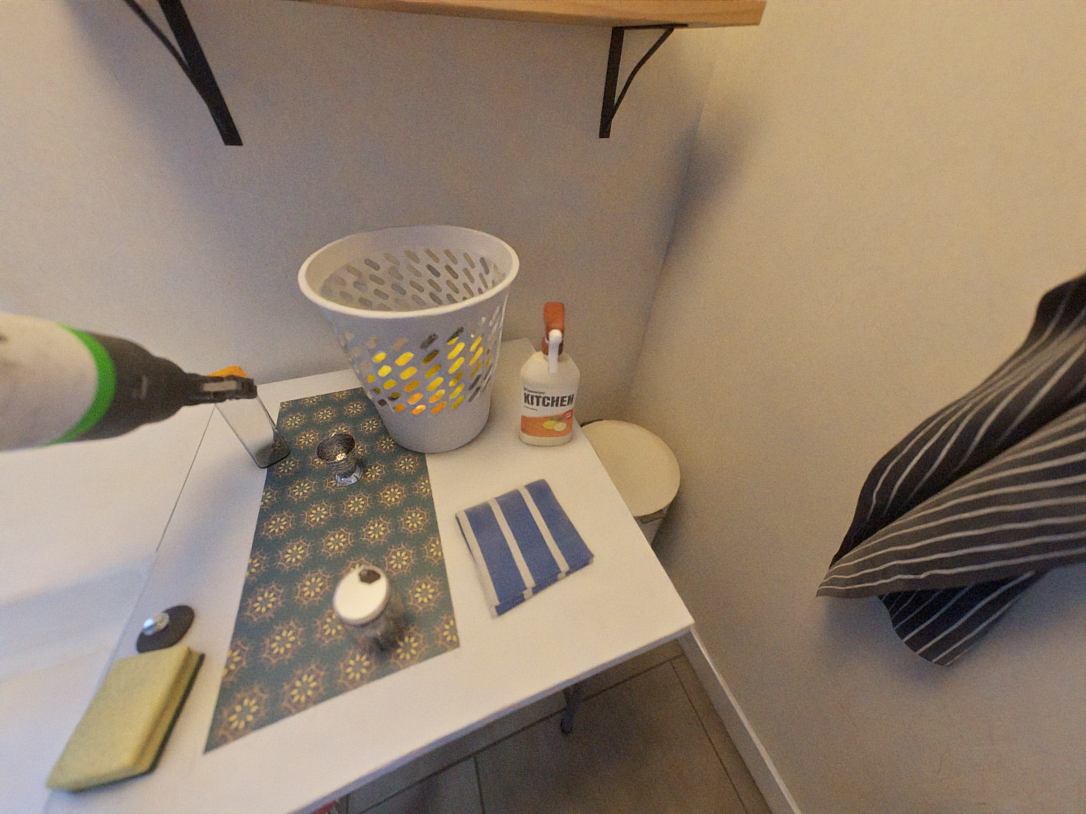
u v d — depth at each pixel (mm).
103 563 511
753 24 516
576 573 518
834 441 640
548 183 751
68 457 632
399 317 429
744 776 1016
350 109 583
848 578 552
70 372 300
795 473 722
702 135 774
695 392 946
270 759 380
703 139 774
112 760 353
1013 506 369
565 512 587
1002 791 541
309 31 522
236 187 595
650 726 1074
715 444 913
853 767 744
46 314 621
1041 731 491
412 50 566
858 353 580
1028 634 480
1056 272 404
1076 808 473
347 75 559
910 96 479
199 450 648
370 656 439
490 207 742
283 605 476
